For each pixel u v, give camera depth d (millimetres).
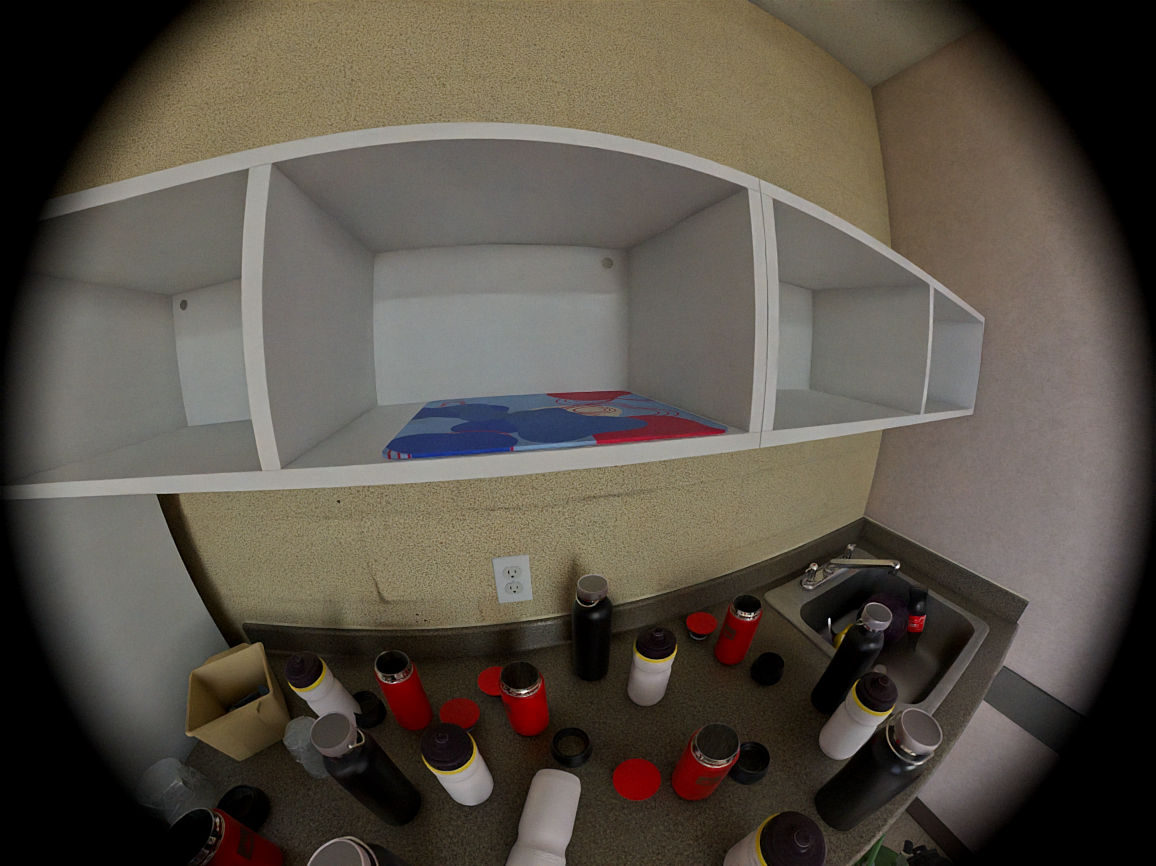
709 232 324
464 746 294
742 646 559
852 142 616
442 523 571
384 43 316
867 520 944
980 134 377
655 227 406
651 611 730
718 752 344
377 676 402
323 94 318
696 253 355
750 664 571
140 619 253
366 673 524
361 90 337
